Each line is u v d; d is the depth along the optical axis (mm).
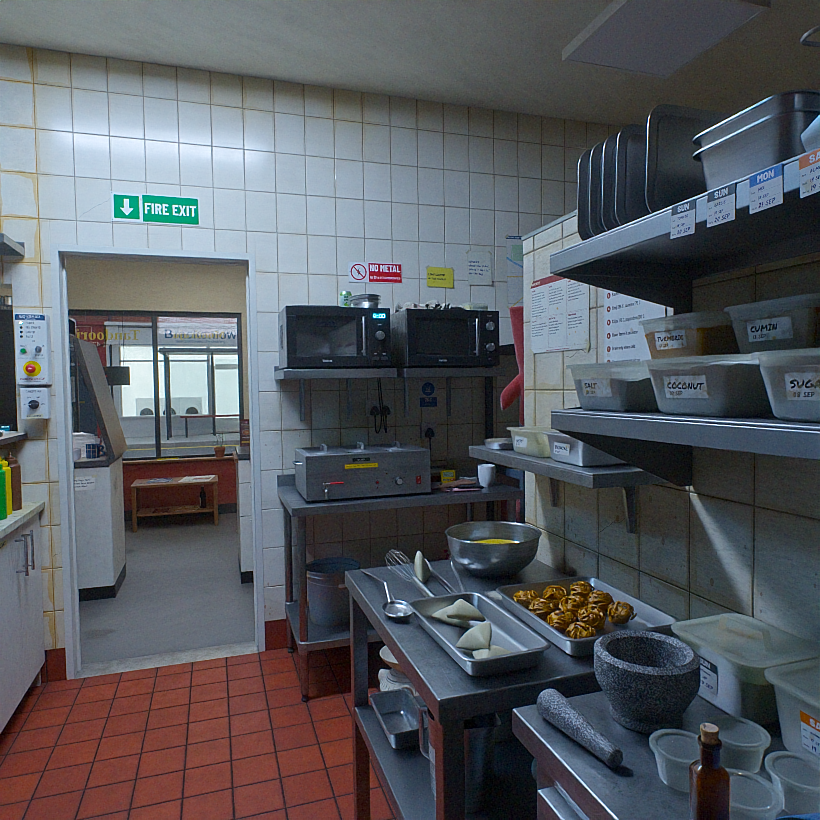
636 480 1228
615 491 1451
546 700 913
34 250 2804
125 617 3686
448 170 3408
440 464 3450
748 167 732
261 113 3091
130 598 4021
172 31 2671
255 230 3101
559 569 1699
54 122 2812
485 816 1230
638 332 1354
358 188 3256
